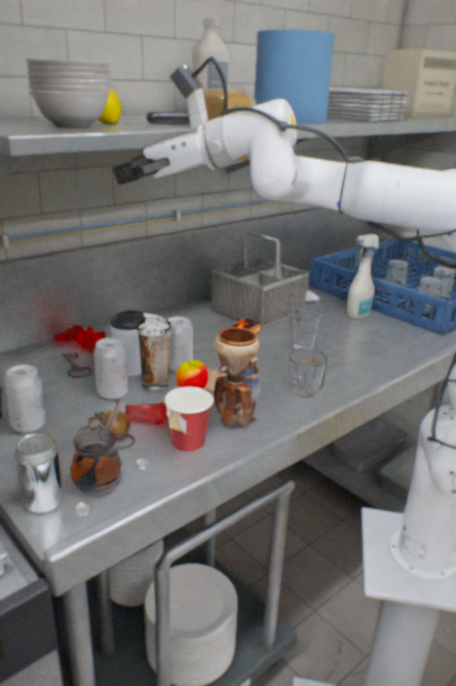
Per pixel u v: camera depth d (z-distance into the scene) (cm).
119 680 141.7
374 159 217.0
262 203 185.7
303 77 135.0
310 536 208.6
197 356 142.5
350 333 158.8
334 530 211.9
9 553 86.7
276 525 133.1
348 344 152.2
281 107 86.0
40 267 139.9
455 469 84.8
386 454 218.7
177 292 172.0
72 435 109.9
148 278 163.0
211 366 137.9
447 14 188.5
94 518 89.8
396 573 103.1
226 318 165.4
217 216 174.9
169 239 163.1
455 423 83.0
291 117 88.3
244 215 182.3
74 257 145.1
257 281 165.3
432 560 101.4
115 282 156.0
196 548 182.1
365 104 154.0
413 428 242.7
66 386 126.7
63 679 156.5
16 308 139.5
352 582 190.2
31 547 84.4
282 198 88.4
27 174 132.1
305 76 135.0
